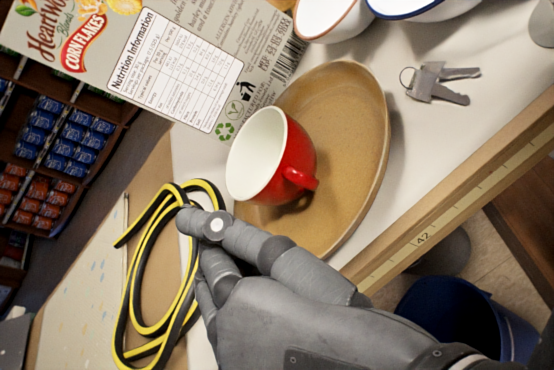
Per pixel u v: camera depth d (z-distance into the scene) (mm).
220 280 232
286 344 206
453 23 455
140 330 725
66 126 4237
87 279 1033
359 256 451
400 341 193
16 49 504
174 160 888
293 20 584
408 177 436
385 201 448
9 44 499
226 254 259
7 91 3880
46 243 5428
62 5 508
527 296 1178
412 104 462
